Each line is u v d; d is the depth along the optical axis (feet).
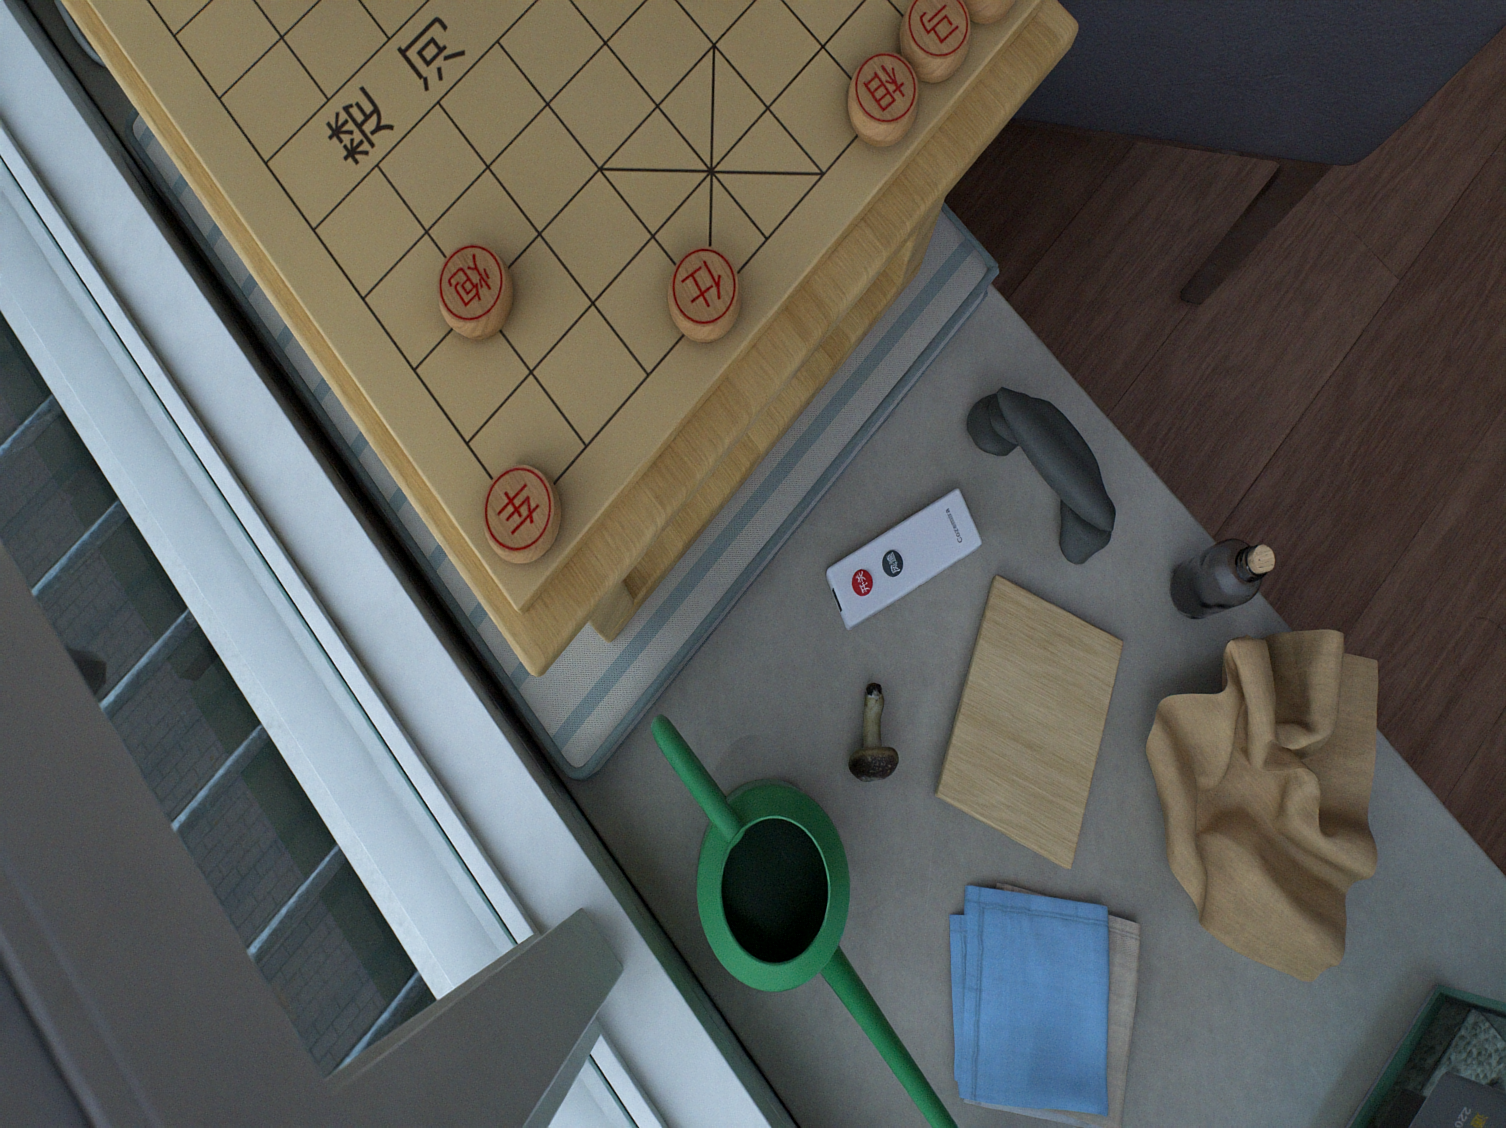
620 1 1.518
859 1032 2.104
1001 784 2.148
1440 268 4.050
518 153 1.466
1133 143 4.181
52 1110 0.438
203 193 1.501
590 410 1.383
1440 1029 2.037
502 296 1.366
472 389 1.391
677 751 1.784
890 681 2.255
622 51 1.500
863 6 1.513
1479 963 2.122
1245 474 3.878
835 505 2.341
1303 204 4.114
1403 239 4.078
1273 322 4.008
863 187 1.450
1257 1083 2.077
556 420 1.380
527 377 1.394
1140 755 2.217
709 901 1.789
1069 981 2.081
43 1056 0.453
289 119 1.481
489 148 1.468
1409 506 3.846
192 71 1.499
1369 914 2.144
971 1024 2.074
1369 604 3.769
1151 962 2.128
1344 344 3.986
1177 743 2.110
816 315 1.452
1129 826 2.186
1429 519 3.835
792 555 2.317
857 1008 1.907
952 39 1.443
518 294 1.420
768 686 2.255
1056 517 2.331
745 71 1.491
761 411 1.446
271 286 1.468
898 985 2.122
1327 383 3.952
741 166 1.459
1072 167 4.158
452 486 1.362
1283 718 2.080
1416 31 2.519
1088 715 2.191
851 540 2.324
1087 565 2.307
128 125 2.408
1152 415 3.931
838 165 1.458
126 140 2.557
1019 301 4.036
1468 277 4.041
